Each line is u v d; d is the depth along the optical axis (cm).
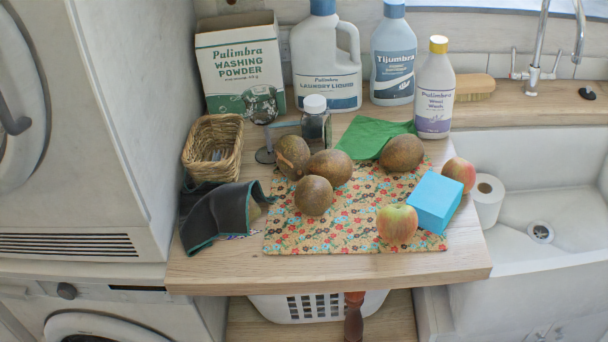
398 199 88.4
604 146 110.7
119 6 64.2
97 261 85.3
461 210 85.2
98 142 63.0
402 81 107.1
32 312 104.2
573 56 84.6
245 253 82.3
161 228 81.0
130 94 69.4
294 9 108.6
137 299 94.1
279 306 109.9
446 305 104.1
